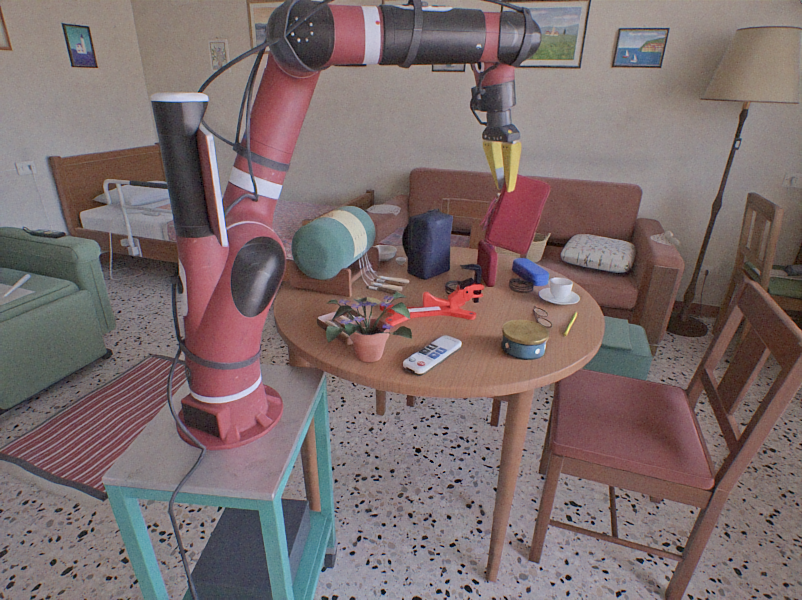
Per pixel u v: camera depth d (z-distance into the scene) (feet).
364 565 4.557
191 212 2.415
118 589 4.268
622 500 5.341
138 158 12.145
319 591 4.309
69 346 6.874
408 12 2.491
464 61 2.703
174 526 2.513
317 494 4.842
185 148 2.285
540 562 4.618
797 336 3.172
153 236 10.162
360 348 3.343
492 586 4.385
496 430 6.415
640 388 4.718
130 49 11.721
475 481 5.571
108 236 10.487
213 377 2.732
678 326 9.115
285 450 2.830
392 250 5.504
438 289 4.668
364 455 5.931
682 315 9.233
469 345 3.666
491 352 3.575
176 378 7.351
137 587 4.292
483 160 10.147
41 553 4.570
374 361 3.422
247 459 2.755
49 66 9.966
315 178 11.700
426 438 6.243
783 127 8.152
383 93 10.305
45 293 6.652
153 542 4.726
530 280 4.804
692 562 3.978
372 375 3.260
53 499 5.176
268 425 2.985
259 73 11.102
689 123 8.611
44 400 6.790
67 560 4.513
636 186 8.522
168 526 4.905
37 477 5.415
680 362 8.116
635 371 6.517
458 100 9.835
